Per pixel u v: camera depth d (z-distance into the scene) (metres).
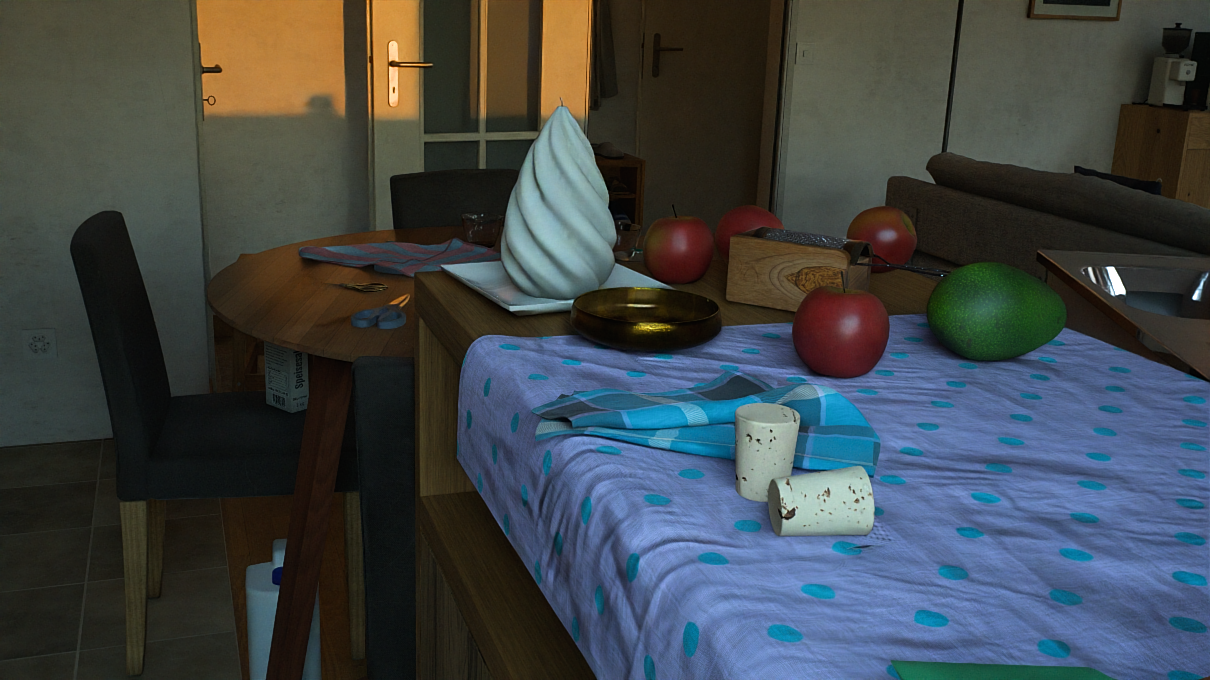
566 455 0.660
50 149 3.297
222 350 4.443
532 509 0.703
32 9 3.192
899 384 0.798
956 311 0.825
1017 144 5.604
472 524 1.049
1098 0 5.520
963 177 4.284
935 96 5.389
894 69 5.284
